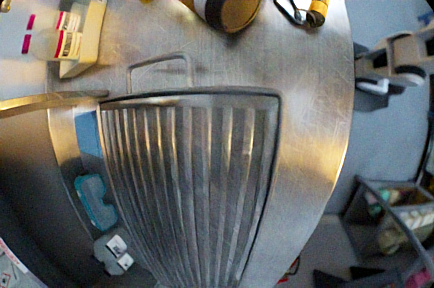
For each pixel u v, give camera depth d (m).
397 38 0.137
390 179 0.700
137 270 0.403
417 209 0.278
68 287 0.127
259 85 0.140
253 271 0.229
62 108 0.243
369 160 0.767
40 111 0.190
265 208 0.138
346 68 0.102
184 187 0.205
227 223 0.201
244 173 0.139
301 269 0.593
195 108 0.166
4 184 0.091
